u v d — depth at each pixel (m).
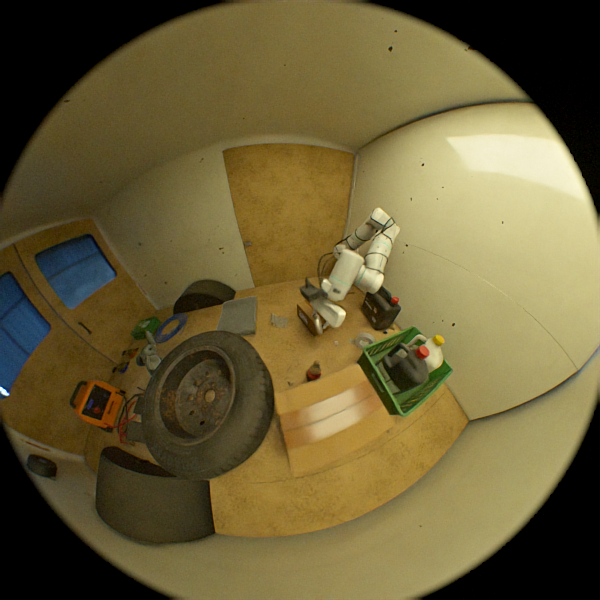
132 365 0.507
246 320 0.826
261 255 1.113
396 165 0.352
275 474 0.235
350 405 0.290
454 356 0.338
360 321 0.805
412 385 0.300
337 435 0.232
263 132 0.371
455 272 0.311
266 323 0.847
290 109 0.212
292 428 0.256
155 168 0.293
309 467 0.175
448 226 0.278
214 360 0.531
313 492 0.179
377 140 0.335
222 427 0.247
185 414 0.332
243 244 1.015
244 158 0.489
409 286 0.594
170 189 0.459
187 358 0.454
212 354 0.502
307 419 0.274
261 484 0.202
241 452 0.206
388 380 0.410
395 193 0.461
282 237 1.040
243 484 0.194
